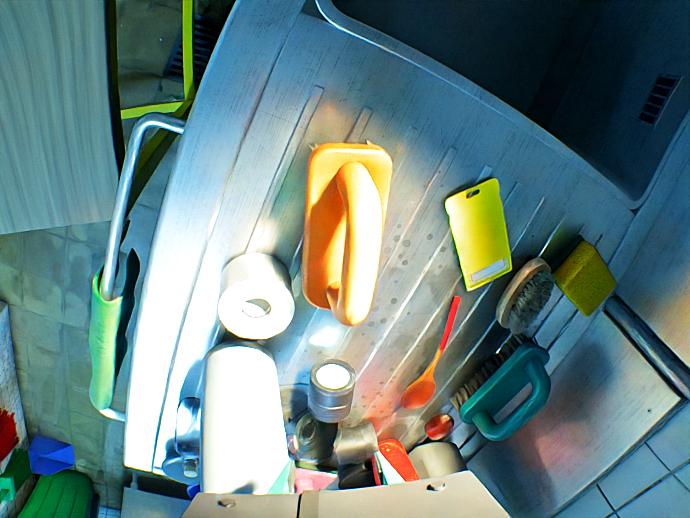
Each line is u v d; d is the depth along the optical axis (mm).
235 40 275
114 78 361
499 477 600
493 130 359
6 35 285
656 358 406
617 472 424
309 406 451
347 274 288
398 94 327
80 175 381
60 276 1223
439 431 536
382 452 555
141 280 1303
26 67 304
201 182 328
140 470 1888
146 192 1157
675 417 381
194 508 133
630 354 459
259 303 366
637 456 407
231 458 288
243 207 352
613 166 496
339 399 424
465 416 515
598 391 490
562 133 603
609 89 513
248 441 305
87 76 329
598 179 410
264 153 331
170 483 1994
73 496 1680
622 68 488
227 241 365
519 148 374
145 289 369
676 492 356
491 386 493
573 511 458
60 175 373
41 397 1491
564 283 431
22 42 291
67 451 1717
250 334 367
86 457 1773
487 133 360
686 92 390
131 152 337
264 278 340
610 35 513
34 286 1214
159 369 422
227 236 363
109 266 389
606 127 515
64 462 1768
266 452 303
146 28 909
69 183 381
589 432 477
